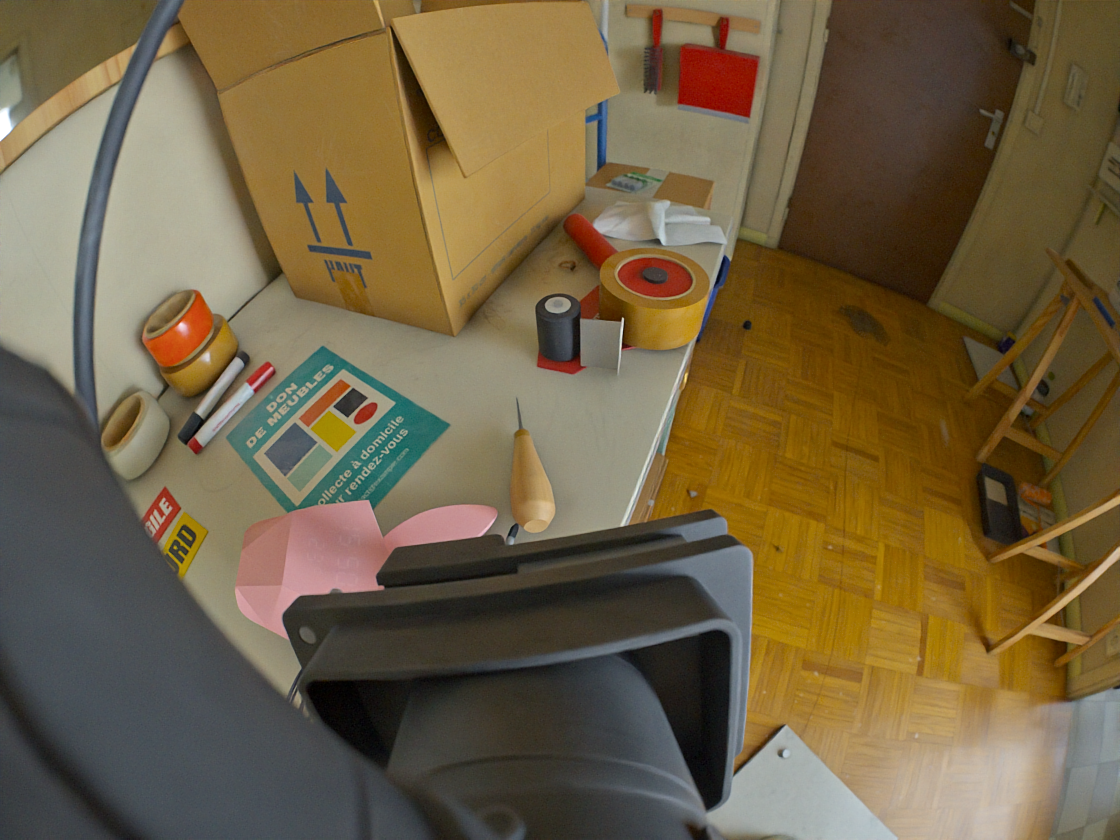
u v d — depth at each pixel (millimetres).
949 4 700
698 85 1022
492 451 351
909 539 1075
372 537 247
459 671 66
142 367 369
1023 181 1058
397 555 107
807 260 1933
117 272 294
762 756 768
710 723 87
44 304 204
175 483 325
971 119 1027
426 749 53
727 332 1579
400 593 86
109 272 282
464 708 60
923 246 1579
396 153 281
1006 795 549
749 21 836
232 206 423
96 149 195
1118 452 756
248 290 505
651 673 91
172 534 291
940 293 1684
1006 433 1115
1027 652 799
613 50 1060
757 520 1135
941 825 567
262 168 330
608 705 63
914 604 958
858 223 1673
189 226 372
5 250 126
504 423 368
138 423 314
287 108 264
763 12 803
